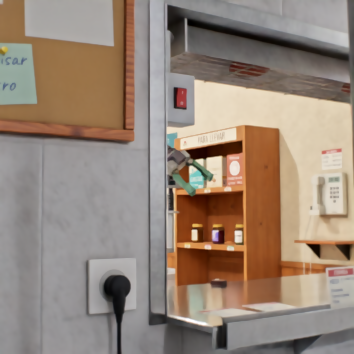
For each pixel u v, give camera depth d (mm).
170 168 1922
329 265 3251
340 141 3244
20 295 851
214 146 4183
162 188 994
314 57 1289
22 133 862
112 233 941
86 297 909
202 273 4160
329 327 997
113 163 951
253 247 3475
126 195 960
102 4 946
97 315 917
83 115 916
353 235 3143
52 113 888
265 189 3558
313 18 1238
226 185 3783
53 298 879
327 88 1492
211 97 4259
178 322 954
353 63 414
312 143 3419
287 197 3574
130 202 963
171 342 988
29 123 860
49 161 890
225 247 3612
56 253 886
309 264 3376
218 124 4178
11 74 854
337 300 1027
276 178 3614
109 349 924
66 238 897
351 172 3172
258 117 3824
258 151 3547
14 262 850
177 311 1020
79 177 916
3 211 846
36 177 877
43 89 882
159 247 983
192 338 1012
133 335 949
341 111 3246
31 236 867
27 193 868
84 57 923
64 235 896
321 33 1243
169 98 1024
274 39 1229
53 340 874
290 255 3532
